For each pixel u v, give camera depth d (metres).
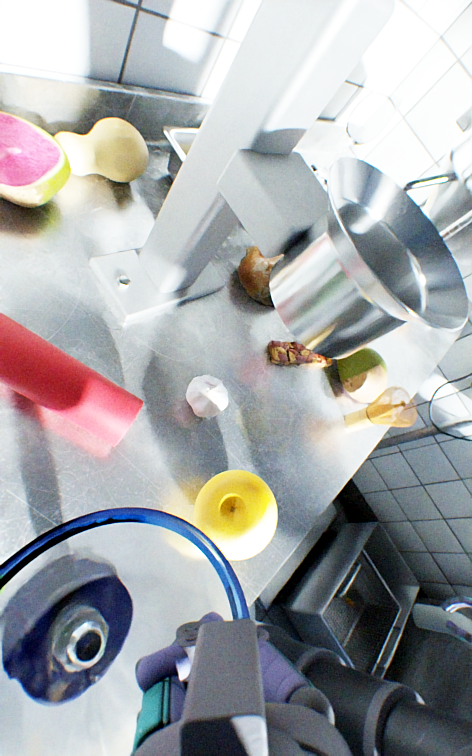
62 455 0.328
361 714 0.412
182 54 0.490
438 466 1.238
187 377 0.436
